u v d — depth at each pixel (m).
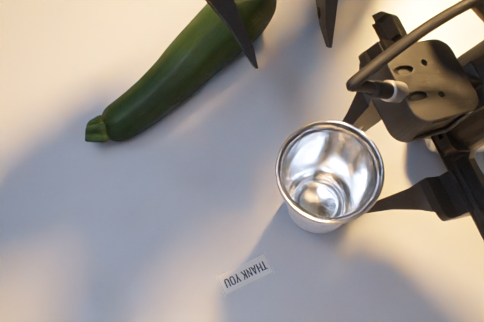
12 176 0.534
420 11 0.576
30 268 0.510
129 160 0.537
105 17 0.580
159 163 0.535
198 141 0.541
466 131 0.385
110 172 0.534
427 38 0.567
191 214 0.521
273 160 0.534
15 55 0.570
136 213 0.522
